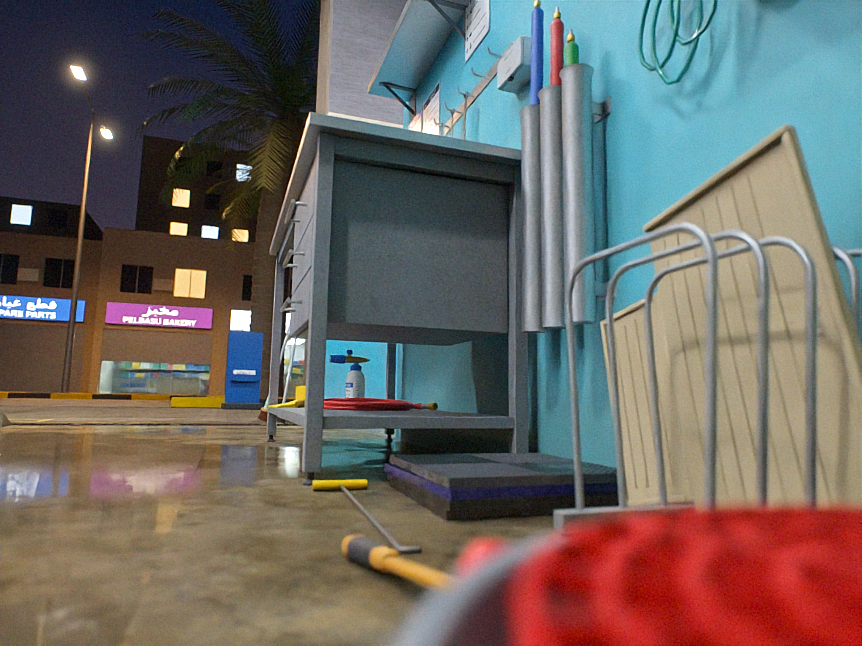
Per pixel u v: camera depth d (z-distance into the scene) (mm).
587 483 1061
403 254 1508
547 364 1535
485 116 2032
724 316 798
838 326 637
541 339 1572
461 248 1568
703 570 139
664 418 888
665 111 1163
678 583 123
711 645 98
